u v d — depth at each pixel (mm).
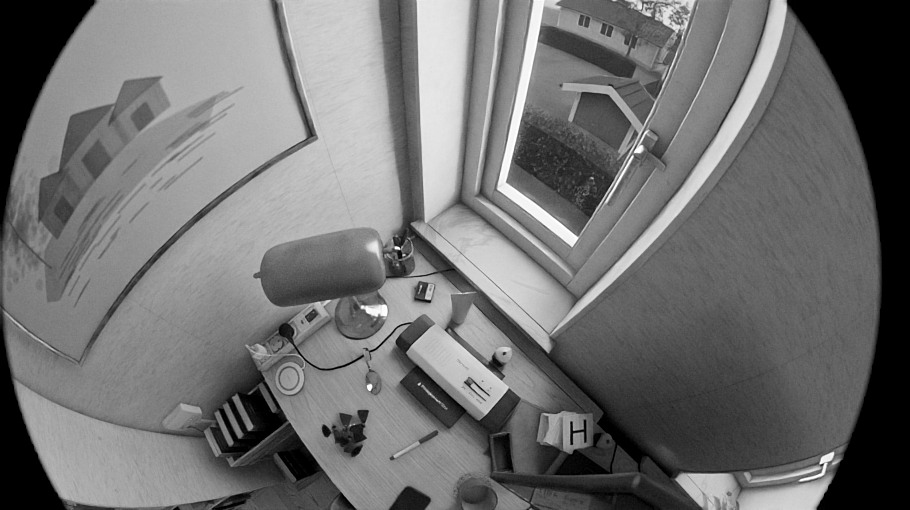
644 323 386
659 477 494
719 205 190
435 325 692
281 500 976
